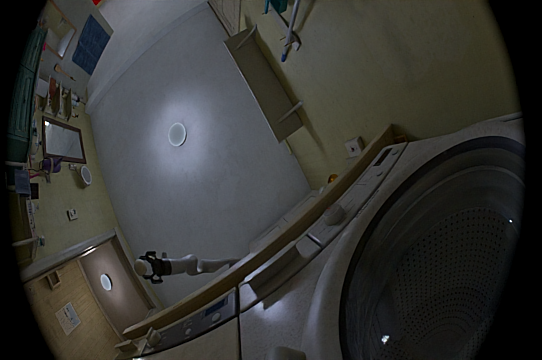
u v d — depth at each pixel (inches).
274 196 71.68
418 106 16.22
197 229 66.43
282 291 12.20
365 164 21.46
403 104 18.73
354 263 8.04
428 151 8.66
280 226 61.43
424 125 16.36
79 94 46.96
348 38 22.18
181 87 66.91
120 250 53.90
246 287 15.41
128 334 14.78
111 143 60.22
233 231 68.70
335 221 15.03
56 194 24.11
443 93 11.35
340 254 8.77
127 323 56.17
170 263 28.60
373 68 20.99
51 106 23.99
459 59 7.01
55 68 21.91
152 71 64.59
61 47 21.11
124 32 61.03
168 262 28.34
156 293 61.54
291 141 69.29
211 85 69.02
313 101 41.78
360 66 23.22
